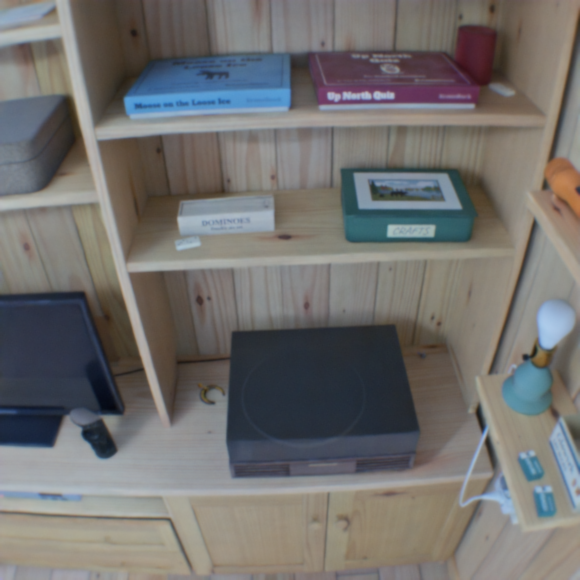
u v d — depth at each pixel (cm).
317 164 120.3
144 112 88.0
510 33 98.1
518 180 101.9
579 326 88.4
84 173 100.1
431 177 113.6
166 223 114.8
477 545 139.6
